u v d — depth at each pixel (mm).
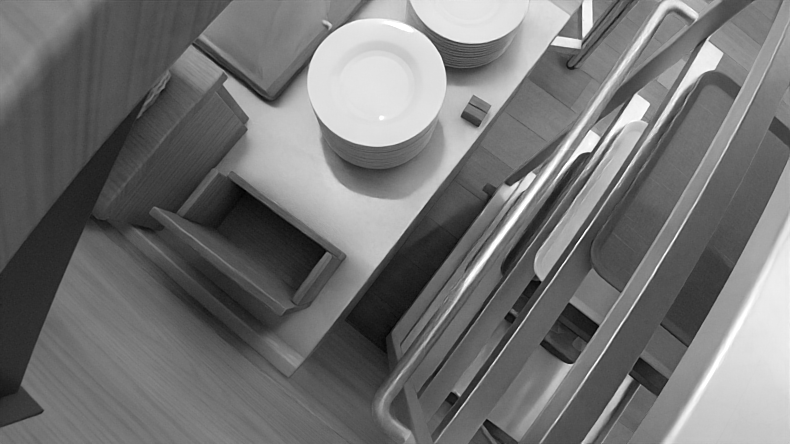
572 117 1531
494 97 639
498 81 643
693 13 492
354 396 649
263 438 343
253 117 632
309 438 405
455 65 624
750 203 477
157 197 539
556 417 264
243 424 341
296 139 627
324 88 520
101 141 77
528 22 660
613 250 468
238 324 525
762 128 319
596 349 278
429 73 523
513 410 1212
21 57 56
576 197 641
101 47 64
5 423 170
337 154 623
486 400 447
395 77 533
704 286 461
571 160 848
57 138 68
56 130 66
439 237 1456
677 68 1568
